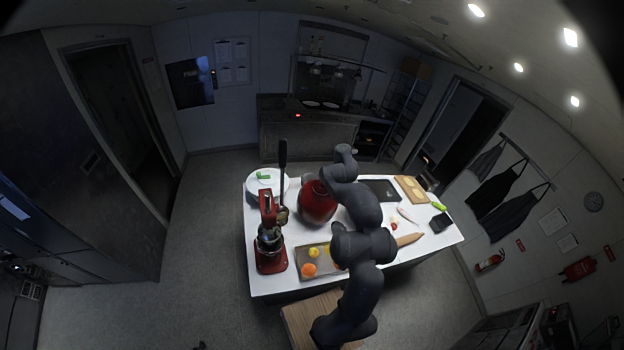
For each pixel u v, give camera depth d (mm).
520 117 705
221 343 1263
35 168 291
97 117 1276
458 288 1674
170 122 1876
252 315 1437
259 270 814
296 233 966
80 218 626
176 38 1093
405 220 1102
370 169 2831
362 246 439
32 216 340
